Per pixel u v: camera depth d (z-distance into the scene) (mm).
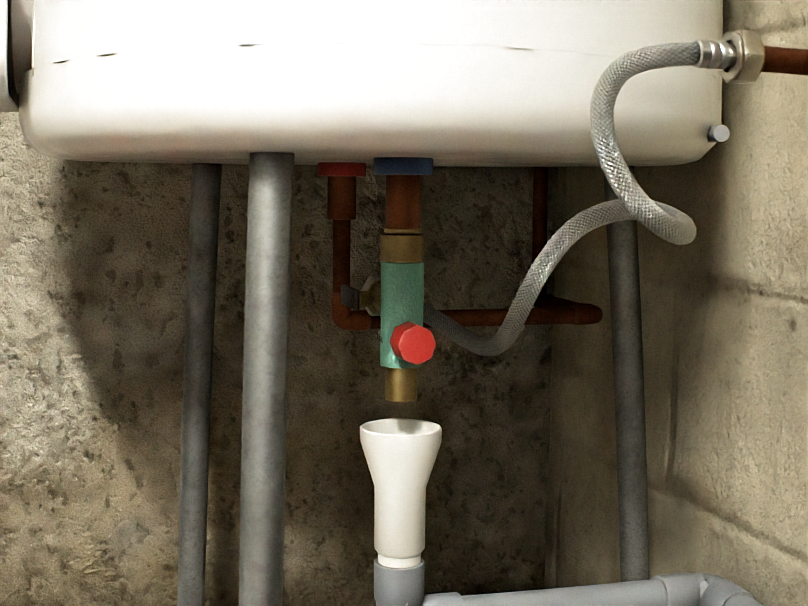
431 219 1249
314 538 1258
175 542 1217
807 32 816
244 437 699
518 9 648
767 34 868
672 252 1031
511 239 1278
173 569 1216
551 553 1310
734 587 882
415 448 810
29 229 1144
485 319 1051
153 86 668
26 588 1175
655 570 1062
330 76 638
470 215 1258
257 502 693
